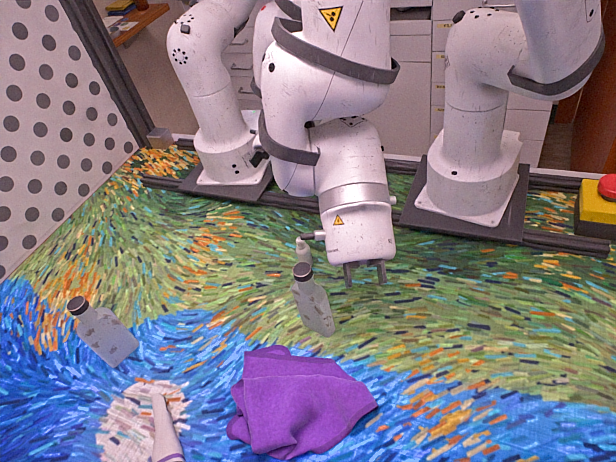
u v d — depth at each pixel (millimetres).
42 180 824
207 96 720
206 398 563
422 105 1753
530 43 397
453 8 1456
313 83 391
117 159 977
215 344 618
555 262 617
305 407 511
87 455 538
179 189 846
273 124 422
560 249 623
